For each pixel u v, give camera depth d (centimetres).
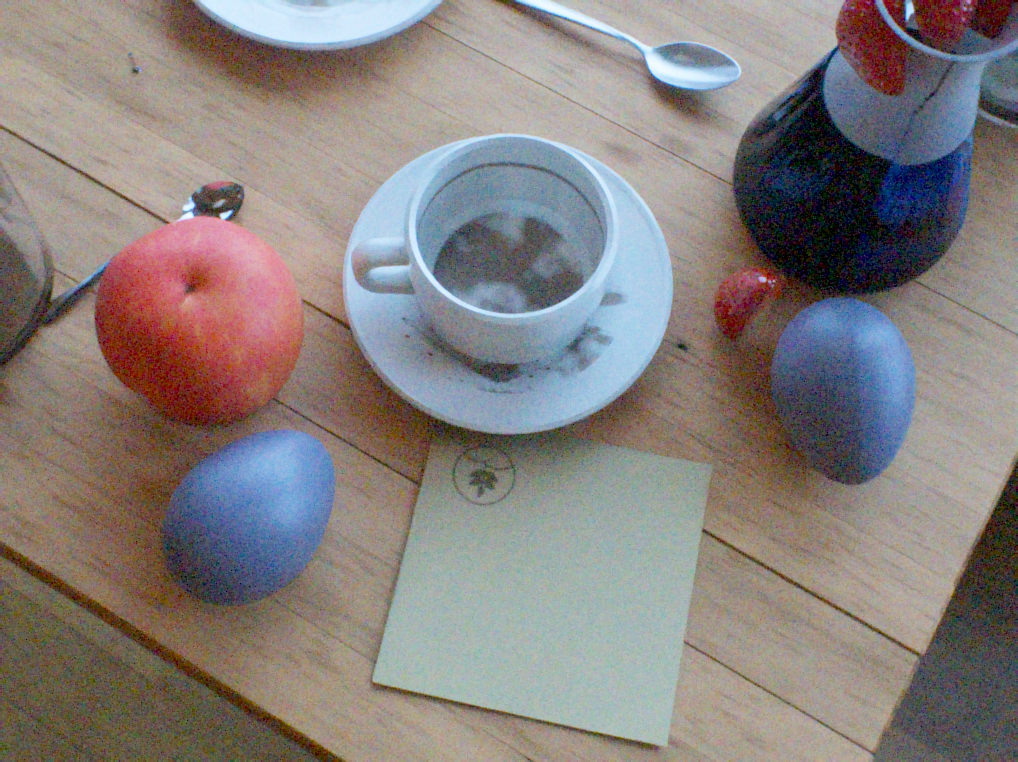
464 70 67.4
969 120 55.1
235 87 66.5
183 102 66.1
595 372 59.8
